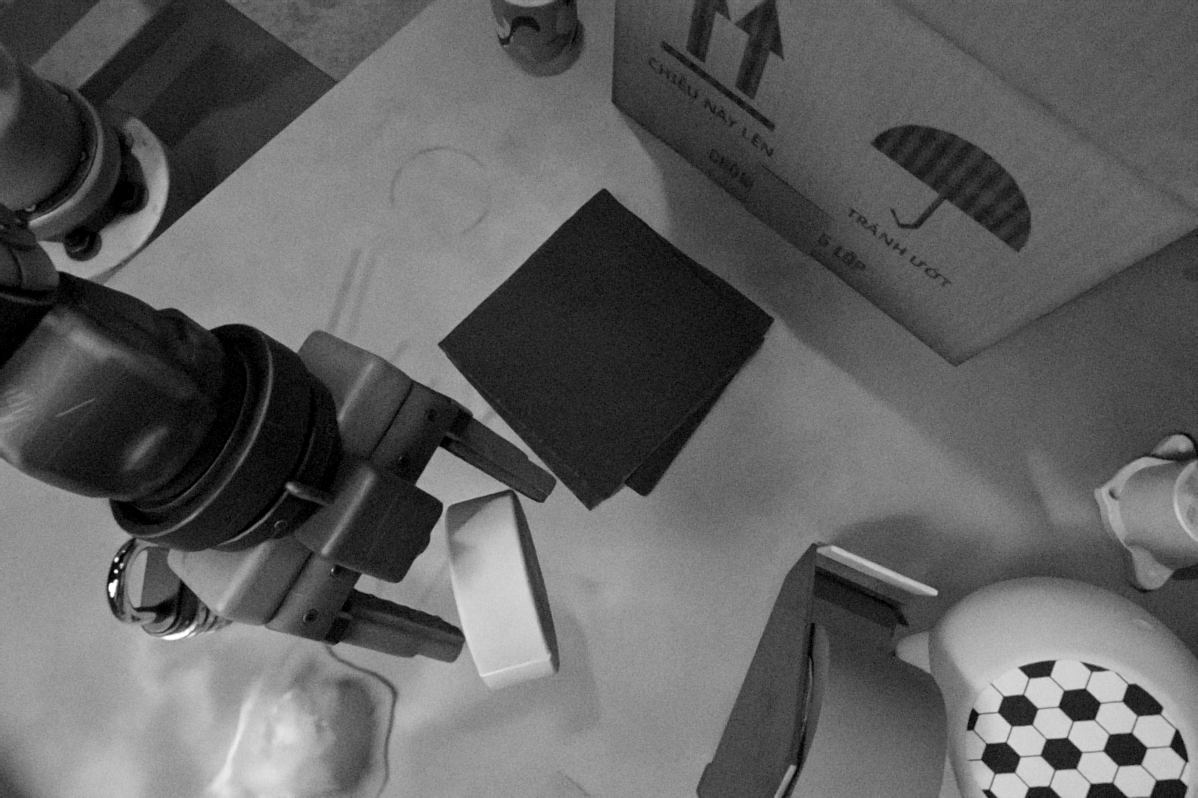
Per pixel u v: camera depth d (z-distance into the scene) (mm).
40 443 157
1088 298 463
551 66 494
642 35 408
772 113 384
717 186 478
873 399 452
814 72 341
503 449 263
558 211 474
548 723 417
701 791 395
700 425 449
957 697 334
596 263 461
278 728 416
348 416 205
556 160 481
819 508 439
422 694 420
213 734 416
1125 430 448
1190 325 460
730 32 358
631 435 441
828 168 388
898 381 454
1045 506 440
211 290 465
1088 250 313
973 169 322
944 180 339
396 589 431
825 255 454
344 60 1460
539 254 458
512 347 451
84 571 433
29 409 155
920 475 443
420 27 499
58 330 153
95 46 548
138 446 167
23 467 158
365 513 197
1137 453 445
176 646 425
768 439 447
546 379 448
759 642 412
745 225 473
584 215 464
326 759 413
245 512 182
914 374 454
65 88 527
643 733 416
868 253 422
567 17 468
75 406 157
